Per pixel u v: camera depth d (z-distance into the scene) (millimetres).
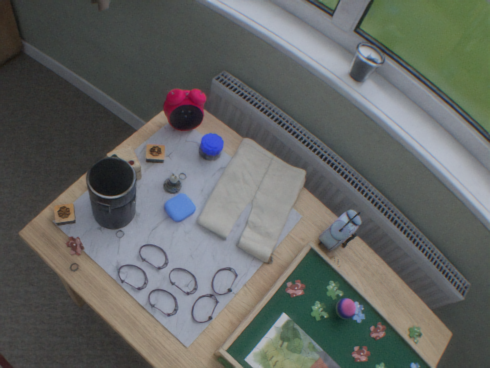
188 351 929
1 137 1966
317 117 1079
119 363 1651
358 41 926
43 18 1727
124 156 991
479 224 853
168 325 943
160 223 1014
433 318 941
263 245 979
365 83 940
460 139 884
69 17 1579
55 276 1755
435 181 891
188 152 1073
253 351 882
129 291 966
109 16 1396
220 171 1056
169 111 1012
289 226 1012
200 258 988
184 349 930
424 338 926
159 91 1587
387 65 911
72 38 1708
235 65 1164
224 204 1019
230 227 998
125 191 851
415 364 865
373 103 919
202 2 1044
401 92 937
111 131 1965
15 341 1677
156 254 991
